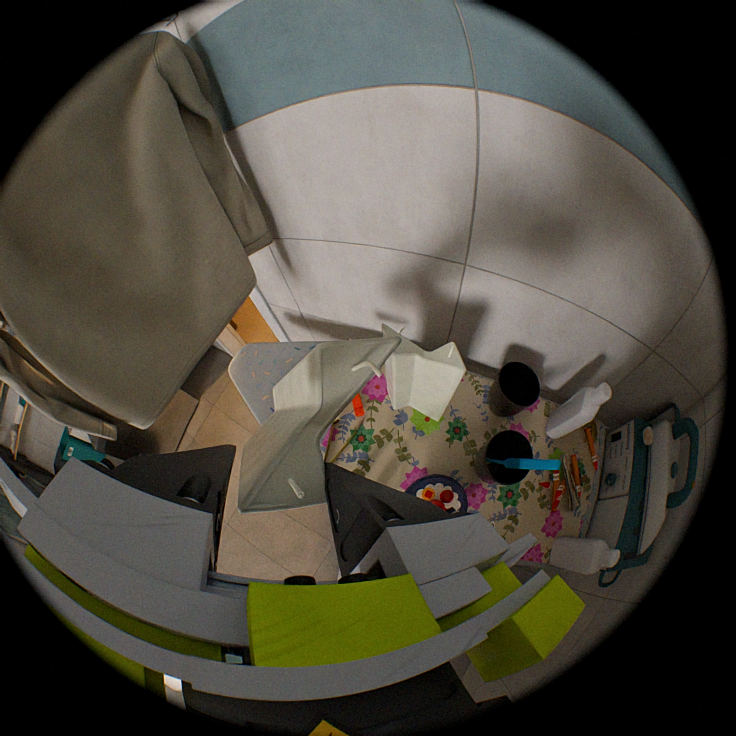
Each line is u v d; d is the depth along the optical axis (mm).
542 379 390
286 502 93
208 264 325
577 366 304
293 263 496
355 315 557
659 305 106
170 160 184
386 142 203
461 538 53
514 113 98
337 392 123
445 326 436
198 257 308
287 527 1079
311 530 1056
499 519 290
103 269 186
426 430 407
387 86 134
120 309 235
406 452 395
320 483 106
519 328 336
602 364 258
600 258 156
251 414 1491
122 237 195
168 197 215
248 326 1932
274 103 185
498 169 167
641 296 130
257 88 161
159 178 188
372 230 336
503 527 280
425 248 318
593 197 111
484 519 63
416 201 260
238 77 140
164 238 242
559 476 289
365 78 130
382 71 116
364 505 71
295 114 198
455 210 243
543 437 339
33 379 113
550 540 230
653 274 95
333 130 210
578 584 194
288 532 1063
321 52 102
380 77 124
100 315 209
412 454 391
